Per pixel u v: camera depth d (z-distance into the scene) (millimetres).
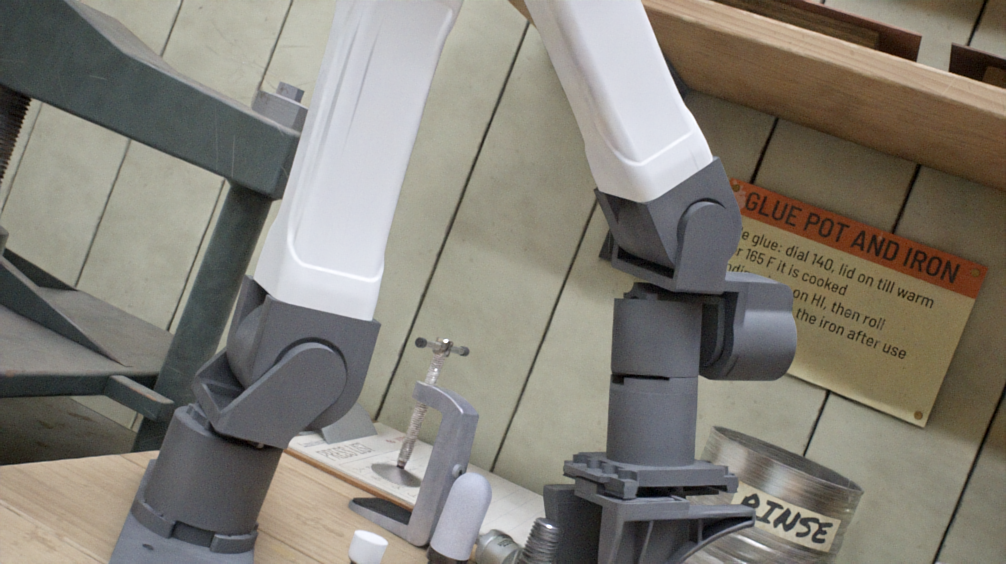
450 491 723
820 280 1034
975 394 989
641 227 700
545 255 1123
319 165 593
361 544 481
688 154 678
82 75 878
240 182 827
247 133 828
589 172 1116
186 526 597
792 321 752
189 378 854
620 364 718
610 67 654
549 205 1126
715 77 983
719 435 898
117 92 866
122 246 1279
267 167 820
